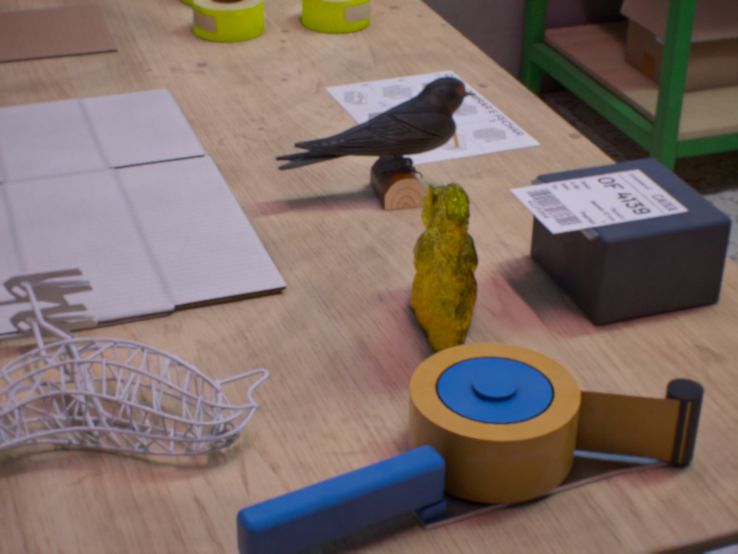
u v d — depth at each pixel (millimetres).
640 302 1011
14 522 807
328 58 1497
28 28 1566
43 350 933
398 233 1136
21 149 1259
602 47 3233
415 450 799
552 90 3478
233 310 1024
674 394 835
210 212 1150
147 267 1066
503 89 1422
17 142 1273
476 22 3305
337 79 1442
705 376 952
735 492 839
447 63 1487
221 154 1271
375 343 986
